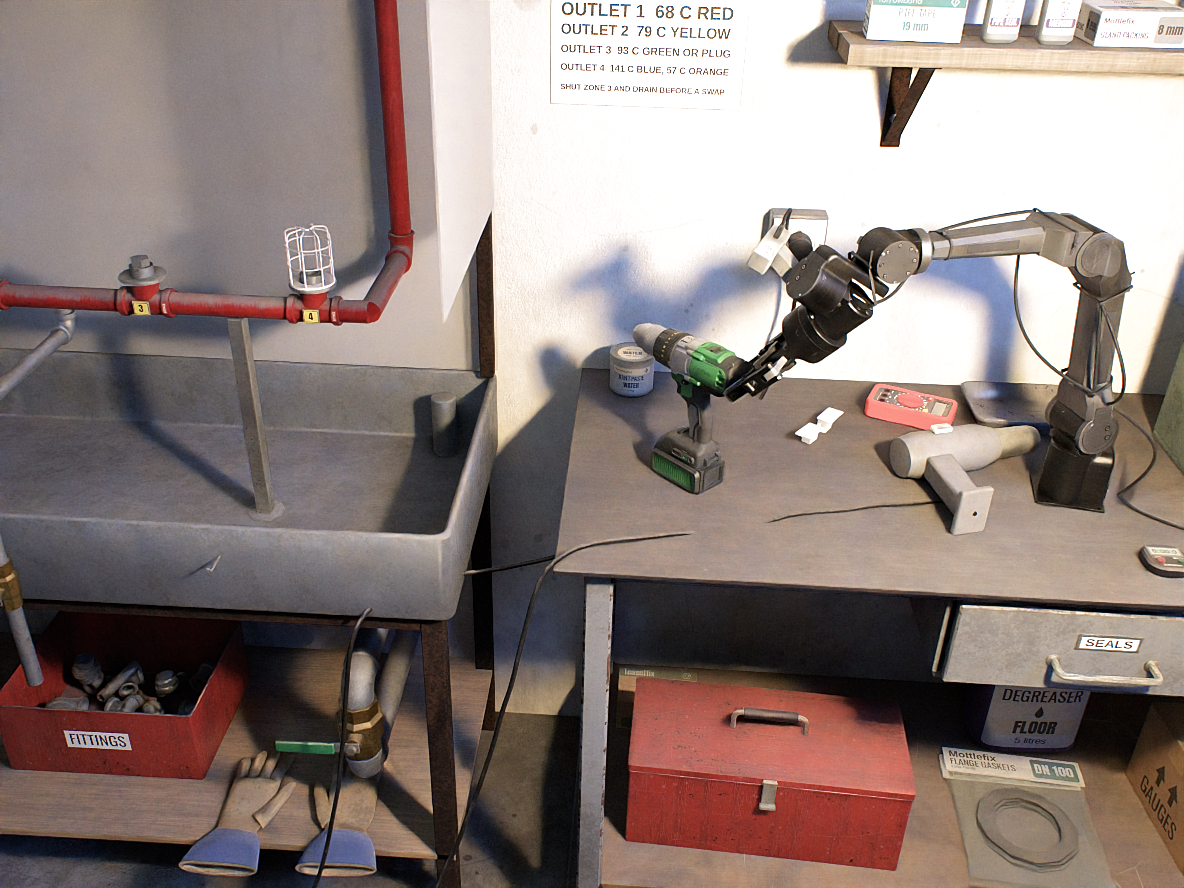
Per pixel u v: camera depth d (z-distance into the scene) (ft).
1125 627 4.835
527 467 6.871
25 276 6.416
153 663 7.321
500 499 7.005
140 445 6.513
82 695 7.175
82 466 6.300
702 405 5.140
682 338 5.103
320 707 7.138
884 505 5.235
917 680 7.550
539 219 6.051
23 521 5.087
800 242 5.761
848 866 6.073
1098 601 4.670
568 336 6.398
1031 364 6.313
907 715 7.081
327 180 6.013
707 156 5.821
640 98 5.685
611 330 6.363
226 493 6.092
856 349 6.331
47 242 6.300
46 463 6.320
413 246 6.176
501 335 6.421
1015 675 5.009
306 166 5.981
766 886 5.948
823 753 5.948
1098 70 4.884
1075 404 5.080
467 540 5.560
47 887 6.616
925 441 5.348
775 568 4.810
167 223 6.197
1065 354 6.270
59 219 6.225
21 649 5.176
